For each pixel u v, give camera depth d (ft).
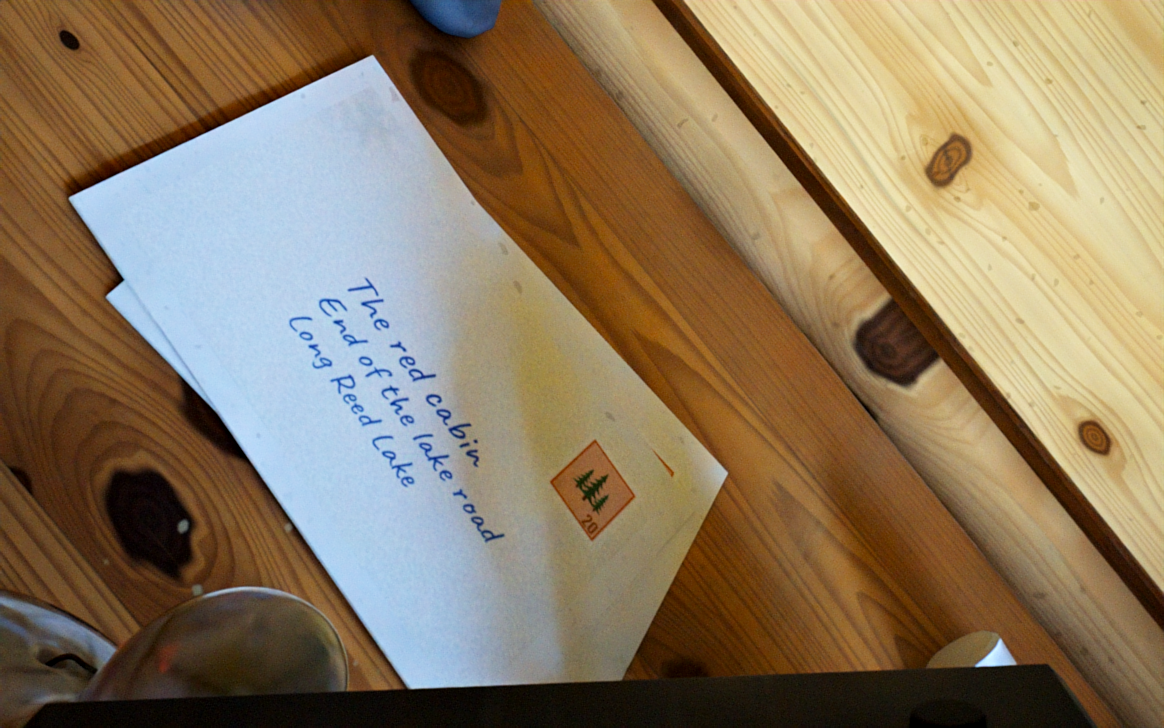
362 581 1.245
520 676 1.296
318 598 1.219
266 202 1.368
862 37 1.698
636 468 1.494
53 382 1.167
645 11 1.798
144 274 1.256
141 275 1.254
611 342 1.565
